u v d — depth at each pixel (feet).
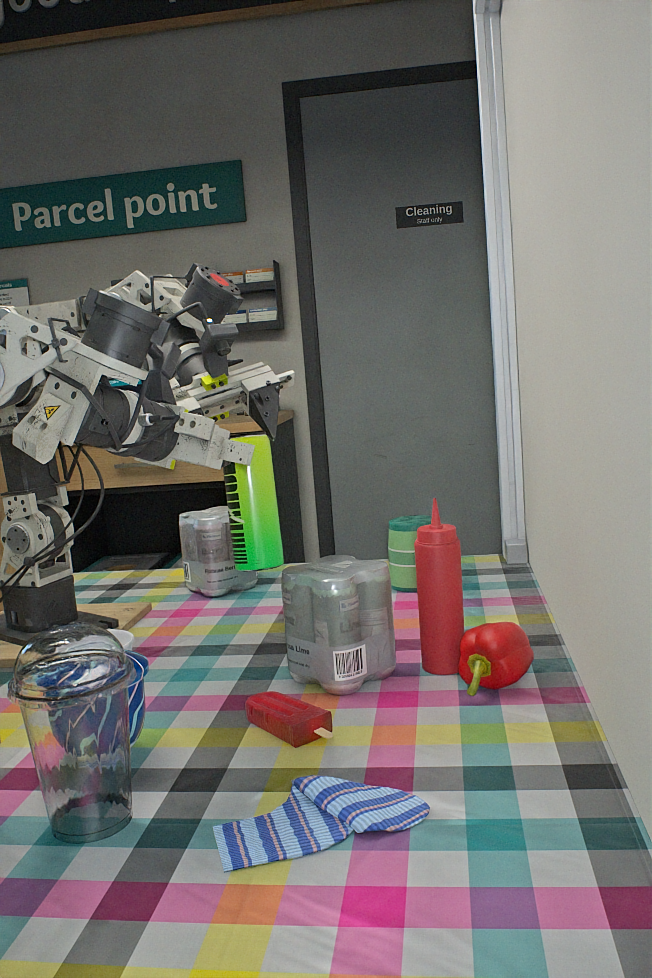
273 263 9.565
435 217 9.609
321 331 9.959
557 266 2.970
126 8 9.552
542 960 1.611
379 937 1.720
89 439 2.373
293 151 9.653
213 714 2.948
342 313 9.899
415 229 9.657
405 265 9.733
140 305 3.325
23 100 9.905
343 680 2.998
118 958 1.712
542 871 1.896
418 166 9.542
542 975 1.570
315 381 10.048
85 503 10.006
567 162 2.609
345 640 2.981
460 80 9.343
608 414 2.229
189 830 2.195
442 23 9.266
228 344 3.146
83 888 1.967
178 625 4.046
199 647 3.693
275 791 2.370
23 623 3.852
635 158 1.756
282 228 9.818
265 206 9.799
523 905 1.783
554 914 1.744
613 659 2.348
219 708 2.997
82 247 10.110
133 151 9.862
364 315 9.875
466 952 1.653
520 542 4.710
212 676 3.324
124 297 3.349
